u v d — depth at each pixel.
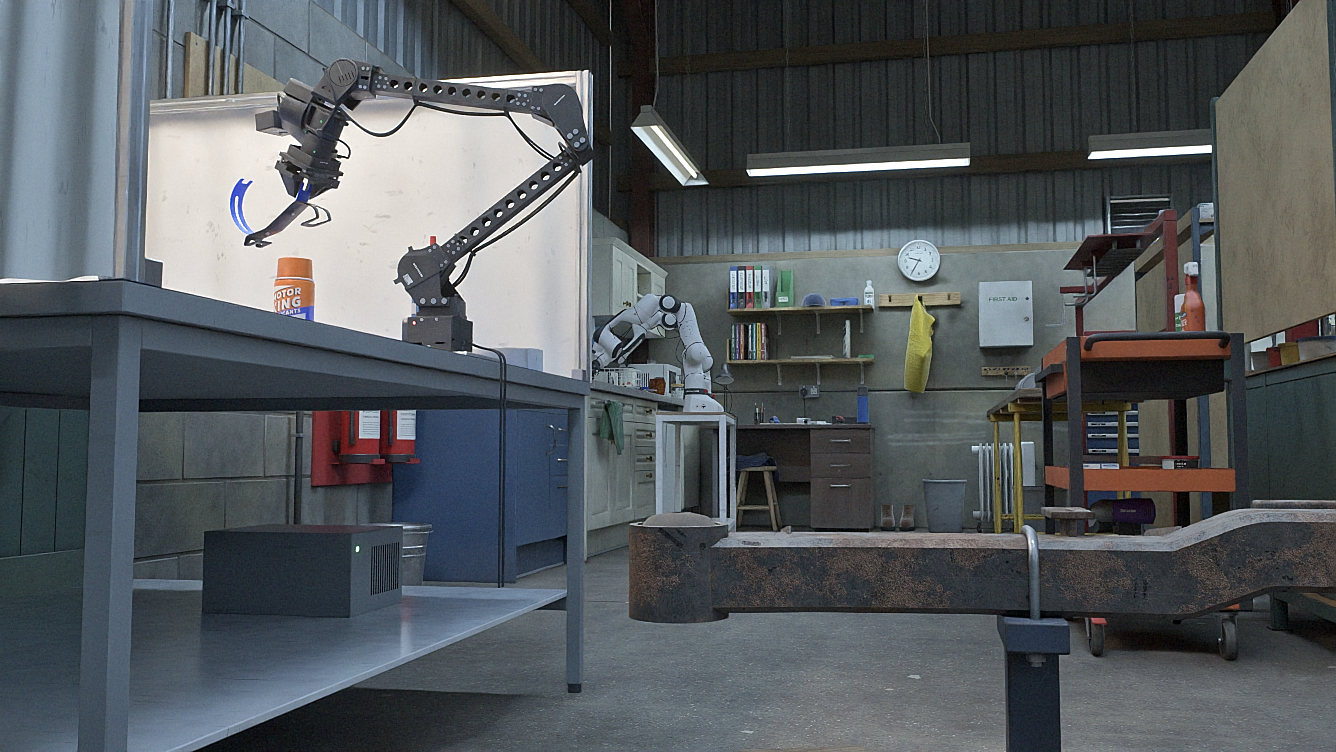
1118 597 1.118
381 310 2.833
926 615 3.848
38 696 1.488
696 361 6.454
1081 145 8.456
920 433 8.354
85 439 3.181
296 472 4.120
